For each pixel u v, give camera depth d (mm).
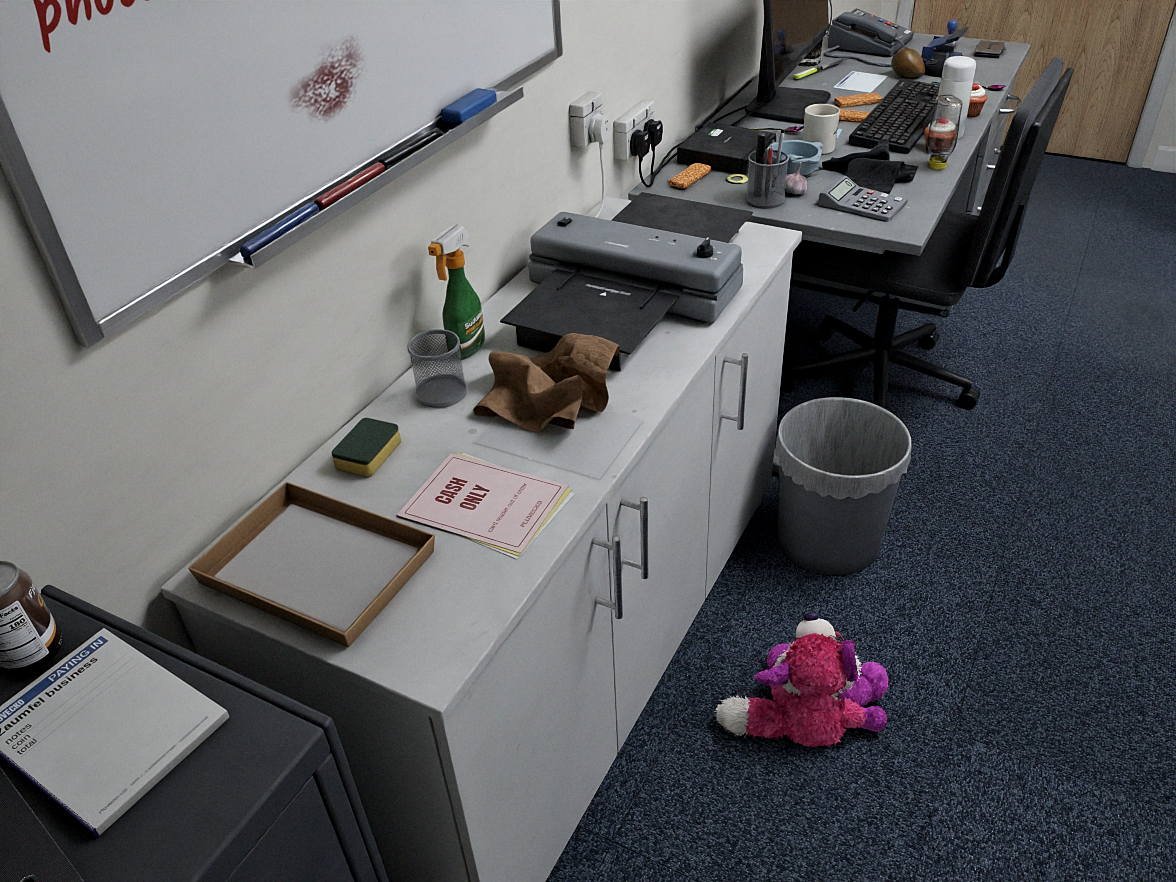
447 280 1718
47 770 908
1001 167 2128
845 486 2063
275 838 923
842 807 1805
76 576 1176
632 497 1531
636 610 1702
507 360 1570
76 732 939
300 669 1246
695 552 1948
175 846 855
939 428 2665
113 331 1114
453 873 1404
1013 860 1712
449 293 1618
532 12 1716
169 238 1155
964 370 2872
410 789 1302
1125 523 2348
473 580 1268
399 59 1436
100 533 1191
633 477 1511
